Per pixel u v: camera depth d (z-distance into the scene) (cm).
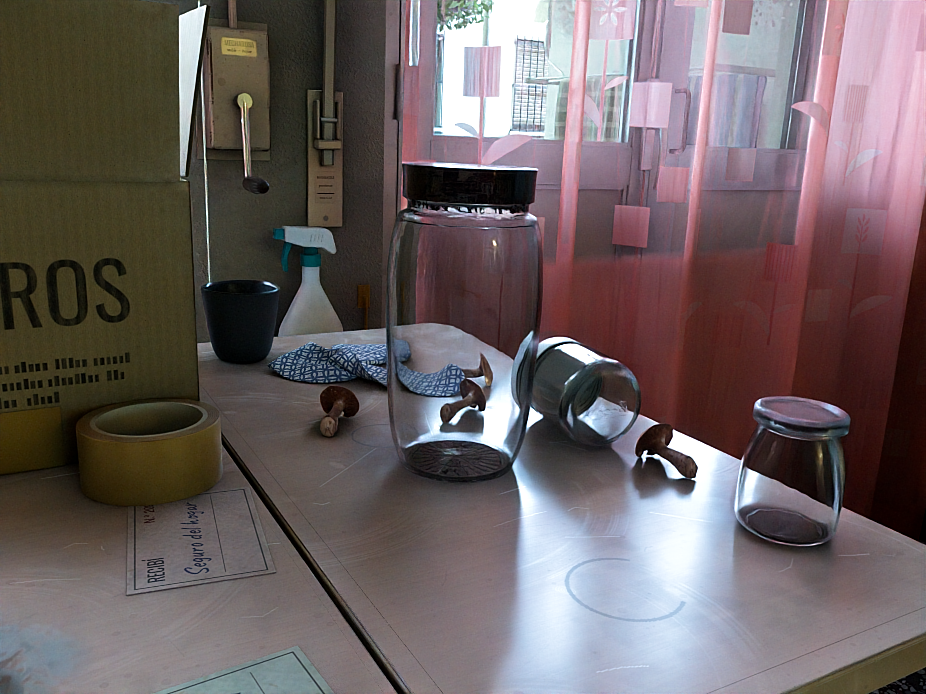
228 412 77.2
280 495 60.2
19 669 40.0
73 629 43.3
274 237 123.4
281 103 125.4
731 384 169.5
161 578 48.3
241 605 46.1
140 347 64.4
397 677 40.8
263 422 75.0
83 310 61.6
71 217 59.7
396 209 141.7
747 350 166.6
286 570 49.9
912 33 164.2
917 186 171.6
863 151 171.4
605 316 148.2
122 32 56.9
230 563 50.3
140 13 57.0
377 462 67.0
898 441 204.0
